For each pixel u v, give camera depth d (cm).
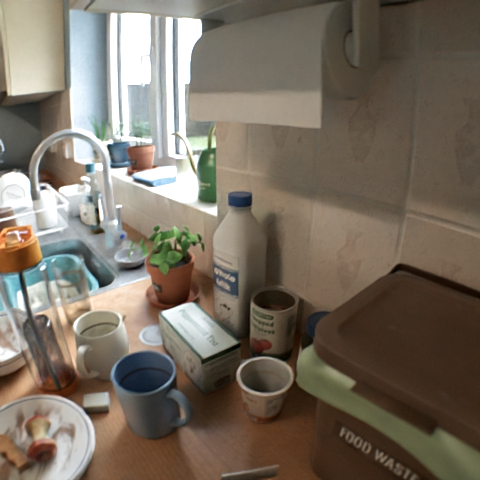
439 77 32.3
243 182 63.9
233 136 62.9
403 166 39.2
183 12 41.9
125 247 97.9
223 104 40.0
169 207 89.2
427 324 28.1
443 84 32.2
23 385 45.9
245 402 42.0
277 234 60.2
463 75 30.1
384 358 24.5
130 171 114.5
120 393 36.4
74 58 142.2
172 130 123.0
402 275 36.4
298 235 56.3
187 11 41.5
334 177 48.0
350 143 44.4
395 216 41.8
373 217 44.5
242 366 43.8
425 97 34.4
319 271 54.5
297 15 29.7
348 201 47.1
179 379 50.4
